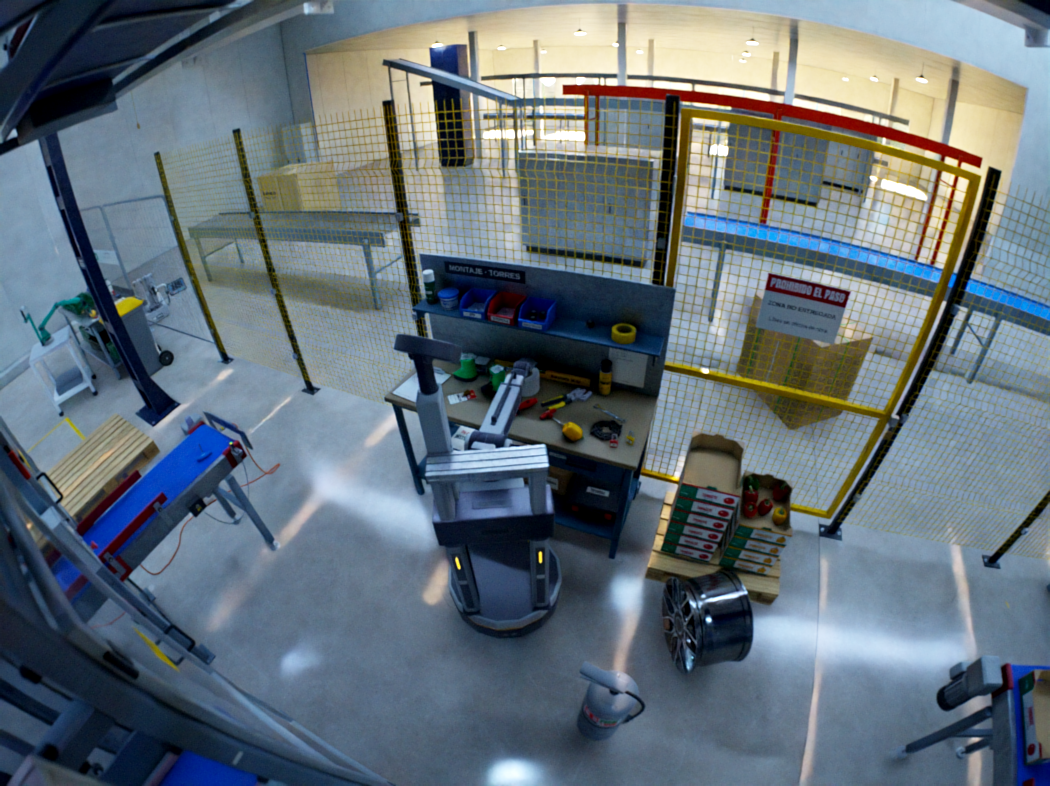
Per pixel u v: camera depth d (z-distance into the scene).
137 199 3.764
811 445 3.305
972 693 1.031
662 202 1.976
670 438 3.492
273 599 2.434
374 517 2.985
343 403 3.997
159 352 4.564
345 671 2.100
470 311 2.477
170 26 0.889
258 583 2.518
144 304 4.211
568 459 2.283
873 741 1.488
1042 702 0.785
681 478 2.416
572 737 1.820
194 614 2.275
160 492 2.048
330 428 3.730
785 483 2.323
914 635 1.904
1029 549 2.077
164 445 3.555
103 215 4.374
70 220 2.606
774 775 1.500
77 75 0.899
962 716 1.392
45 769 0.195
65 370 4.781
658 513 2.929
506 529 1.750
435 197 9.683
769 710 1.788
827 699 1.757
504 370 2.516
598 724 1.580
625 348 2.219
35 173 4.331
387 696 2.000
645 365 2.431
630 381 2.530
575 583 2.554
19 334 4.733
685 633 1.953
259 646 2.167
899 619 2.017
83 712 0.365
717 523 2.231
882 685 1.726
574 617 2.375
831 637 2.045
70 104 1.075
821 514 2.563
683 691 1.959
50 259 5.029
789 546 2.599
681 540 2.418
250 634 2.222
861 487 2.323
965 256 1.438
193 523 2.869
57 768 0.214
